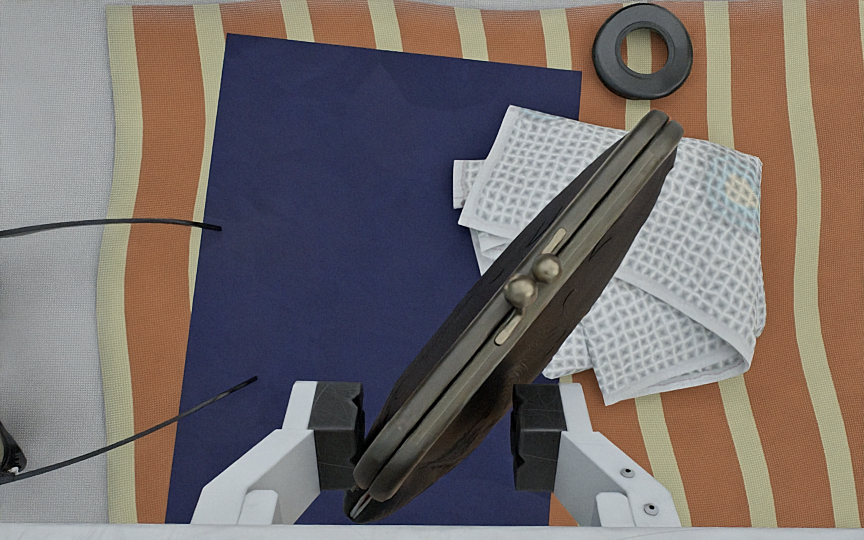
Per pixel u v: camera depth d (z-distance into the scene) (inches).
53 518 16.12
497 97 17.49
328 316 16.76
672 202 15.96
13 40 17.12
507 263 6.42
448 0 17.80
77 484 16.21
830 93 17.99
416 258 17.00
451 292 16.97
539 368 6.99
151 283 16.62
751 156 16.75
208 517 5.09
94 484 16.23
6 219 16.70
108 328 16.47
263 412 16.47
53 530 4.65
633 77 17.22
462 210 17.17
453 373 5.46
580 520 6.01
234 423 16.41
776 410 17.15
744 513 16.87
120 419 16.29
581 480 5.83
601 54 17.24
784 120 17.86
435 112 17.37
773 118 17.85
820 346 17.36
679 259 16.07
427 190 17.17
